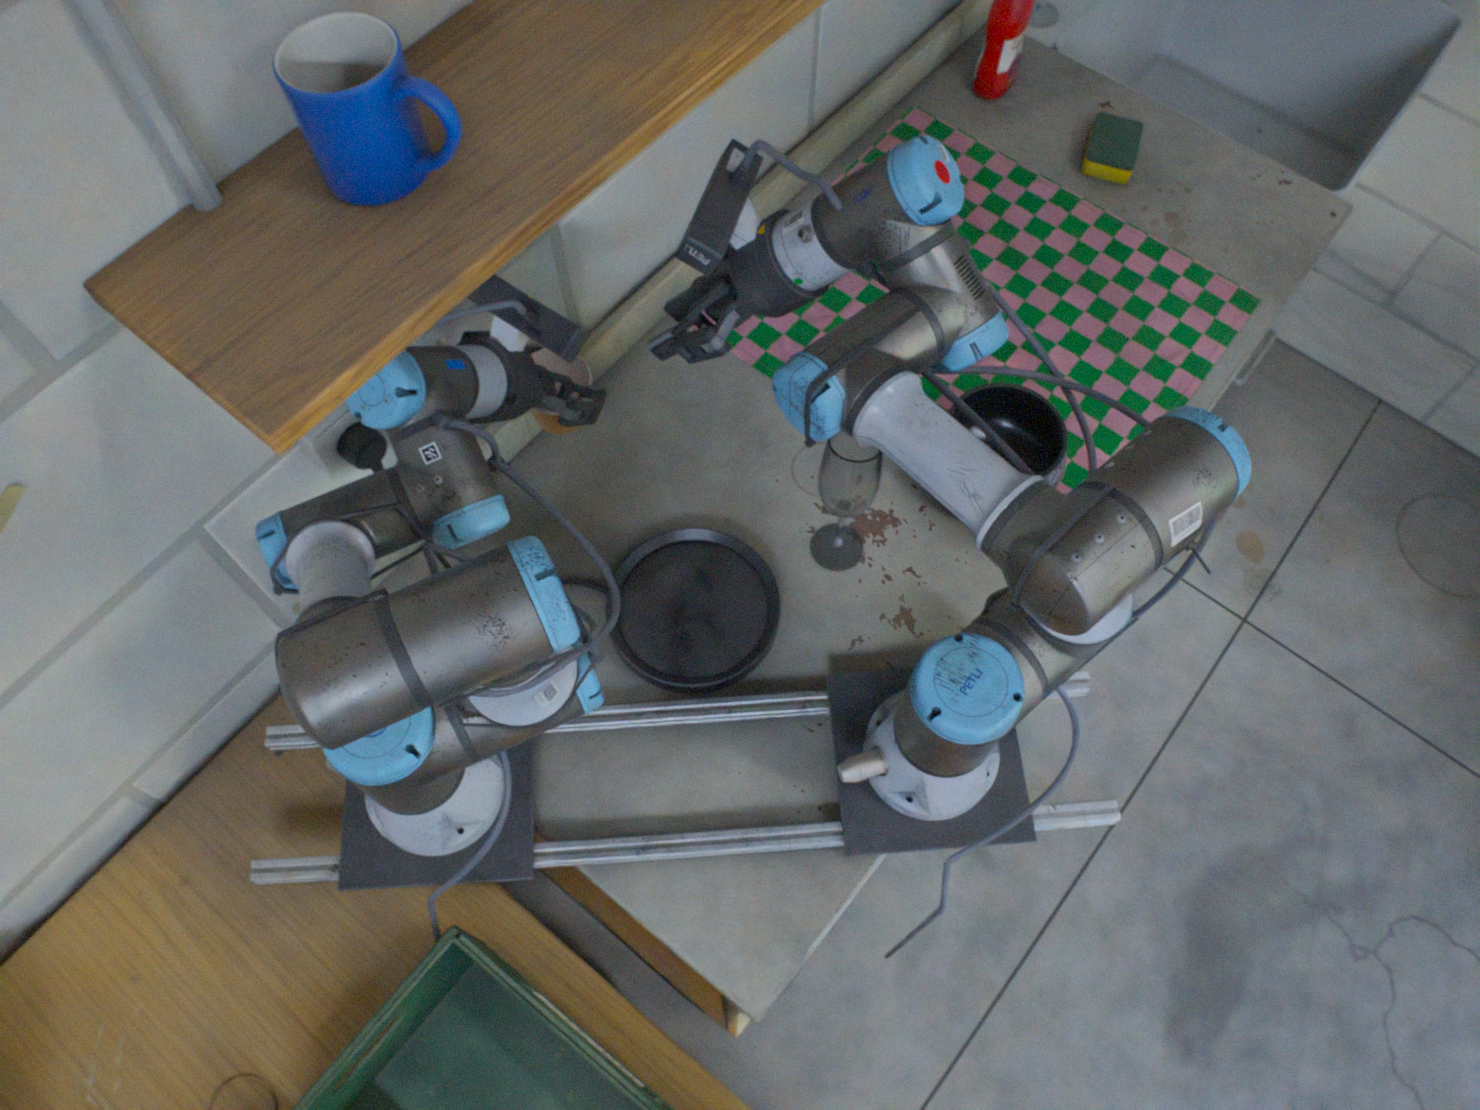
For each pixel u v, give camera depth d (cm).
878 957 182.1
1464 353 211.8
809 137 135.5
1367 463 226.2
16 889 99.4
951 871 188.5
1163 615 210.4
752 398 124.6
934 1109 171.4
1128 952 182.1
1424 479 224.5
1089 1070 173.8
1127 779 195.7
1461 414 222.1
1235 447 67.9
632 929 120.6
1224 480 67.6
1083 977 180.3
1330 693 202.9
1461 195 189.3
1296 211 138.2
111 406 76.7
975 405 118.4
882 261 77.2
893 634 111.4
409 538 82.3
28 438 72.5
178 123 65.5
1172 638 208.2
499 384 90.4
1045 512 66.2
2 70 57.0
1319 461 226.4
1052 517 66.0
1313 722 200.4
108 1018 98.2
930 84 148.6
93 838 104.5
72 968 100.2
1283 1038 175.5
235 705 111.4
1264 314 130.4
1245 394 234.2
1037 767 196.8
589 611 112.6
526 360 93.7
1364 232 207.7
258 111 72.0
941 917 185.0
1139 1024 176.9
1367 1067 173.2
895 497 118.7
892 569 114.7
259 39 68.7
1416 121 185.3
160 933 101.8
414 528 81.8
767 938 97.9
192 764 111.2
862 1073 173.9
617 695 108.5
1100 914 185.0
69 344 70.8
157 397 79.6
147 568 89.5
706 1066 174.5
